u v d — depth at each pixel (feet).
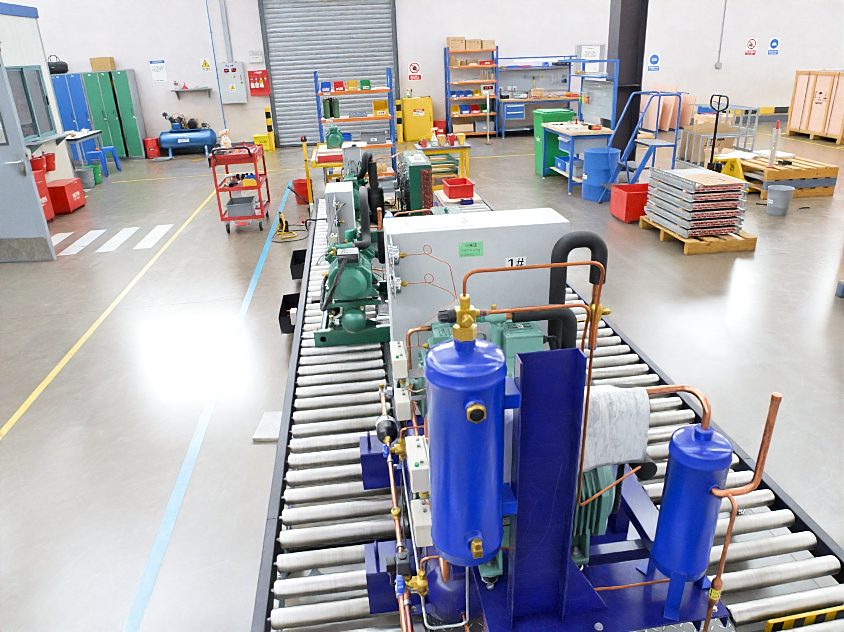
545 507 3.994
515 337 5.959
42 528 8.295
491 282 6.632
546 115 28.529
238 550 7.836
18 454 9.944
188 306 15.812
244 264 18.877
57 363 13.030
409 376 5.879
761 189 24.062
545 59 42.543
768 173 23.566
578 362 3.544
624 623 4.290
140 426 10.627
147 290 17.067
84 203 27.975
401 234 6.291
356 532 6.913
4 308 16.233
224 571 7.512
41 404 11.437
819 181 24.041
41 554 7.837
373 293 10.899
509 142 41.330
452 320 3.262
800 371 11.479
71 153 37.334
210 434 10.329
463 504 3.544
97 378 12.331
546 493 3.946
